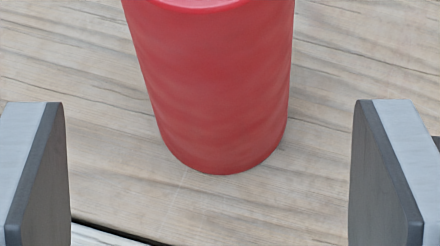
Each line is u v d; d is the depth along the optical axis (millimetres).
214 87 339
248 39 310
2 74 457
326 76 451
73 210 436
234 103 356
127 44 459
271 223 431
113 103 451
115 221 434
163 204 435
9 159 114
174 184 438
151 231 432
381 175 115
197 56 315
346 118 444
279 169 438
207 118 368
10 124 123
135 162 442
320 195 434
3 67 458
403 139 119
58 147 129
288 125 444
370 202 122
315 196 434
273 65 346
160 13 292
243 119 375
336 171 437
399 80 449
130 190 438
